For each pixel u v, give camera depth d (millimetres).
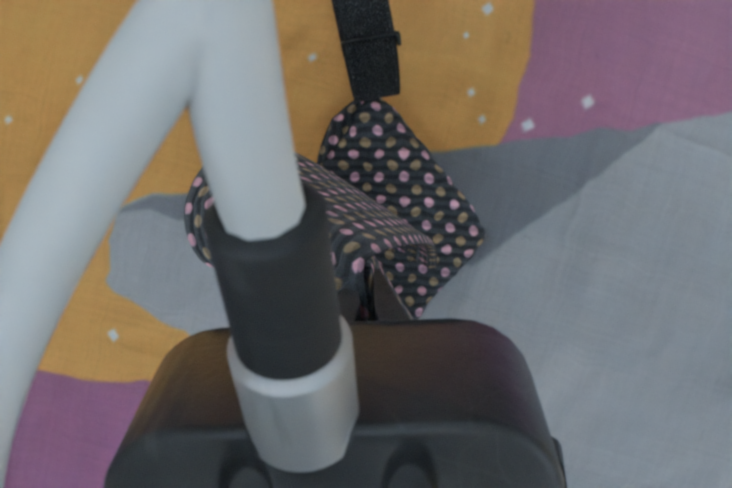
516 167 361
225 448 84
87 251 59
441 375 88
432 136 361
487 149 360
